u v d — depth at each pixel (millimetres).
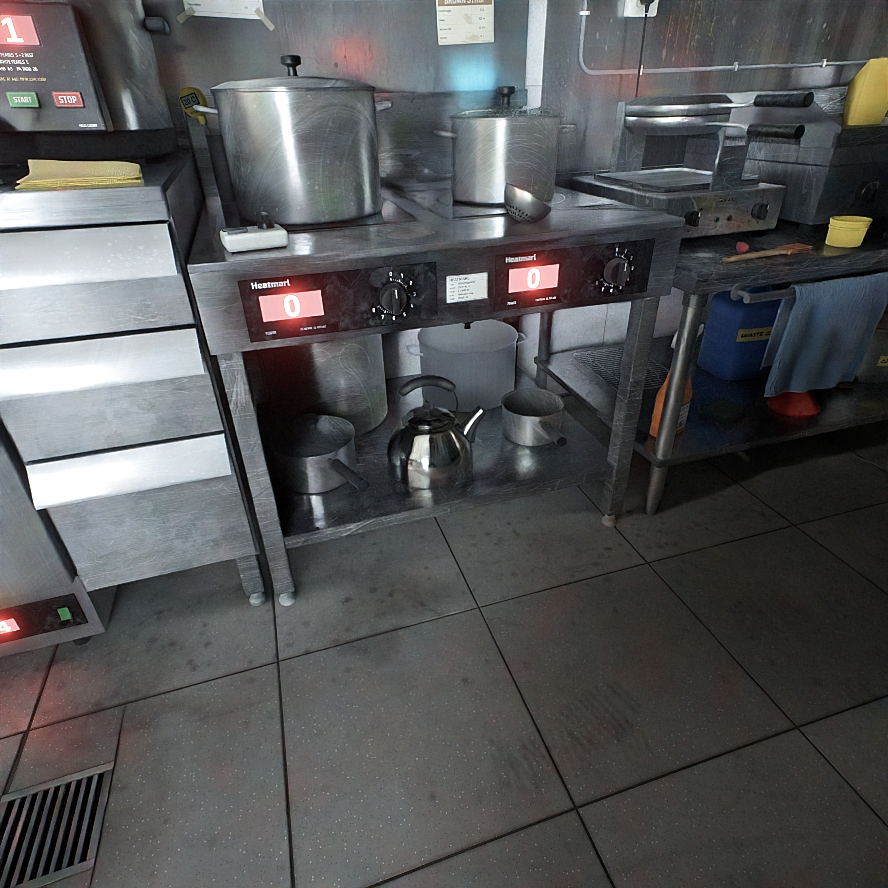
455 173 1162
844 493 1463
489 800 846
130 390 855
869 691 989
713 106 1194
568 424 1456
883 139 1216
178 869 785
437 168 1466
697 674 1020
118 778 890
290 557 1303
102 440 879
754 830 809
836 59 1685
